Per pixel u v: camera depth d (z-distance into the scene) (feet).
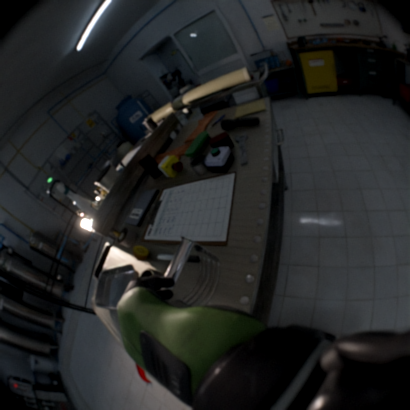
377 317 1.228
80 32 2.311
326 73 4.168
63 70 3.998
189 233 1.291
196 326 0.174
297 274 2.687
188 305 0.828
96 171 9.491
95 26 2.650
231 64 6.871
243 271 0.906
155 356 0.166
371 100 3.554
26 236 4.998
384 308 1.215
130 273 1.358
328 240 2.672
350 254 2.238
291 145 4.705
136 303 0.254
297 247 2.990
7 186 3.797
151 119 2.971
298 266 2.764
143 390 2.214
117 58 7.105
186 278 1.075
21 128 3.990
